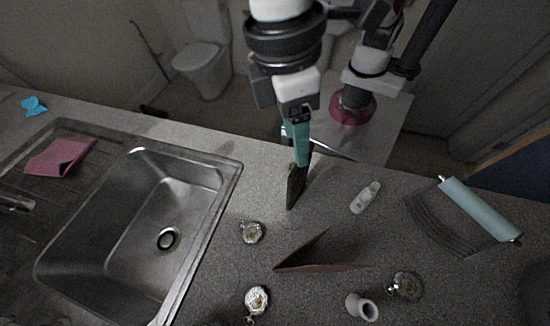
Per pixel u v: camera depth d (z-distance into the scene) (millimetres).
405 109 739
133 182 620
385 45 499
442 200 446
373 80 564
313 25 135
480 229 408
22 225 485
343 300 359
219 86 2033
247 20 167
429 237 406
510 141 1235
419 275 372
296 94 168
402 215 434
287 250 411
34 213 501
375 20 166
